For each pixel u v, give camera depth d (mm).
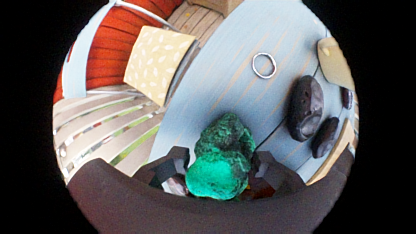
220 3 322
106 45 275
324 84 57
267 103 93
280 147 110
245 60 81
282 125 98
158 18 210
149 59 292
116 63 478
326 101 64
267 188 79
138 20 339
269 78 82
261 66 79
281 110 92
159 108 944
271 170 52
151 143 542
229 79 92
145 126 606
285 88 81
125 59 552
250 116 103
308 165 111
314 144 84
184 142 135
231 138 74
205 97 105
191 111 114
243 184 64
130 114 575
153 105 853
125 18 232
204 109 110
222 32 72
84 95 166
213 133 71
